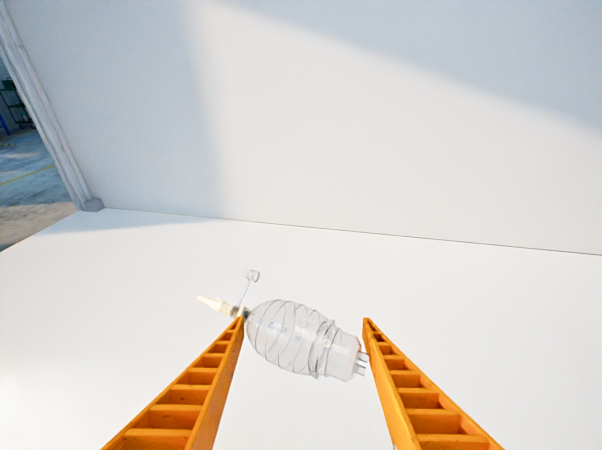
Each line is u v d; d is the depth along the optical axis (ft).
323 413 0.945
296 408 0.962
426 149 1.512
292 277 1.526
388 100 1.444
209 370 0.420
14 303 1.473
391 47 1.332
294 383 1.036
